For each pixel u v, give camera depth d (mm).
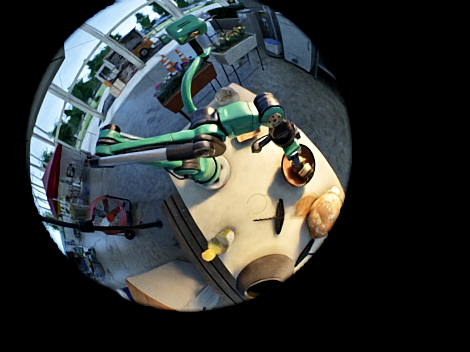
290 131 150
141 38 4658
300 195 262
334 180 168
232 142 484
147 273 641
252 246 291
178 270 773
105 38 2229
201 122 163
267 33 1024
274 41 885
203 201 472
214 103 596
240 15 864
